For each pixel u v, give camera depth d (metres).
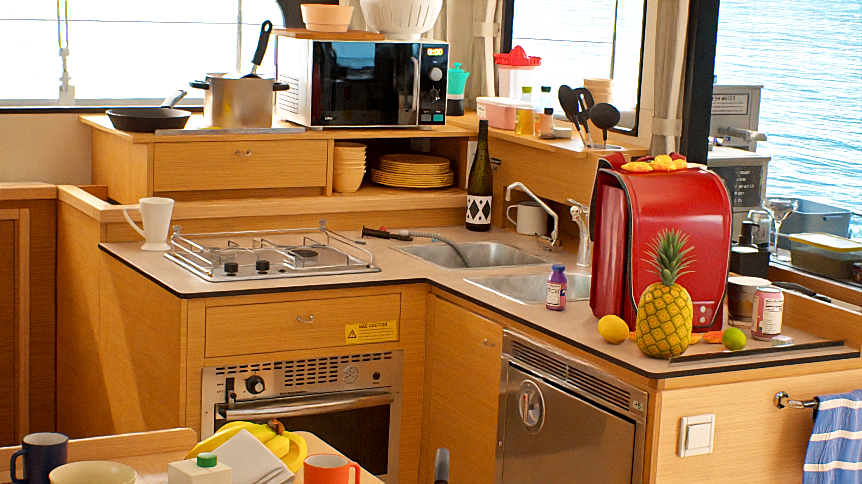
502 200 4.851
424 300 4.140
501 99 4.957
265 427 2.962
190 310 3.833
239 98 4.617
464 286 4.026
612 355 3.415
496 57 5.029
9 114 4.729
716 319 3.663
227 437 2.903
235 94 4.614
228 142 4.527
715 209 3.622
